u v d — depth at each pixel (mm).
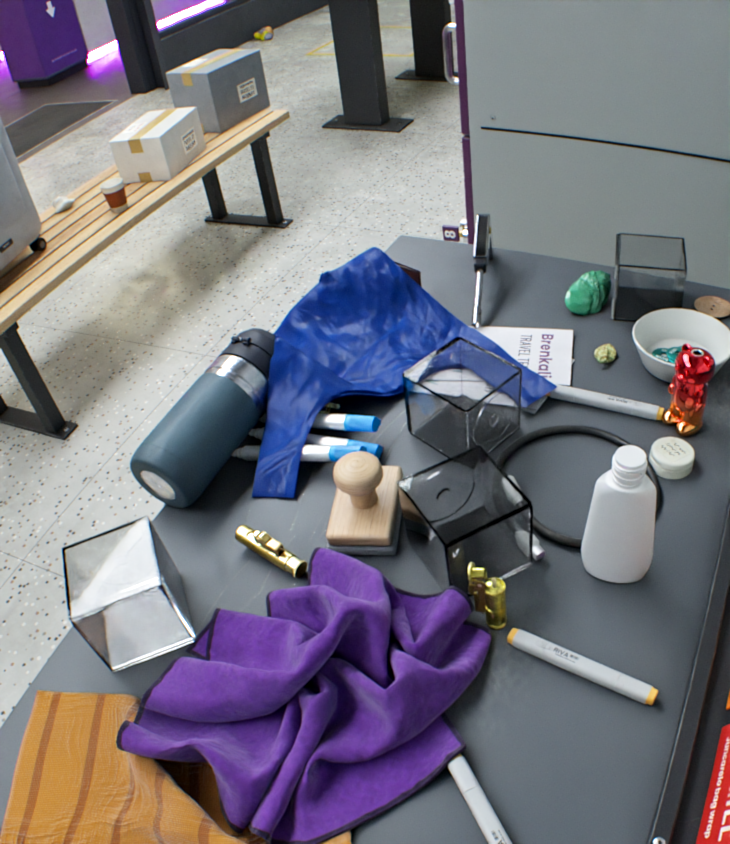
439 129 3555
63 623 1650
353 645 539
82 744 519
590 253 1181
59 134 3988
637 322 796
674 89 935
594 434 727
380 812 488
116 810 485
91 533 1834
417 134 3516
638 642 580
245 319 2448
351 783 503
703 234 1089
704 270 1135
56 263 1925
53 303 2602
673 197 1060
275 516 669
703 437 729
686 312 814
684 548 640
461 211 2920
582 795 500
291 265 2675
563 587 615
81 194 2237
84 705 540
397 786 503
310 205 3009
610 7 875
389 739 505
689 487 686
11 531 1842
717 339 803
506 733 532
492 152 1097
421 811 494
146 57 4240
